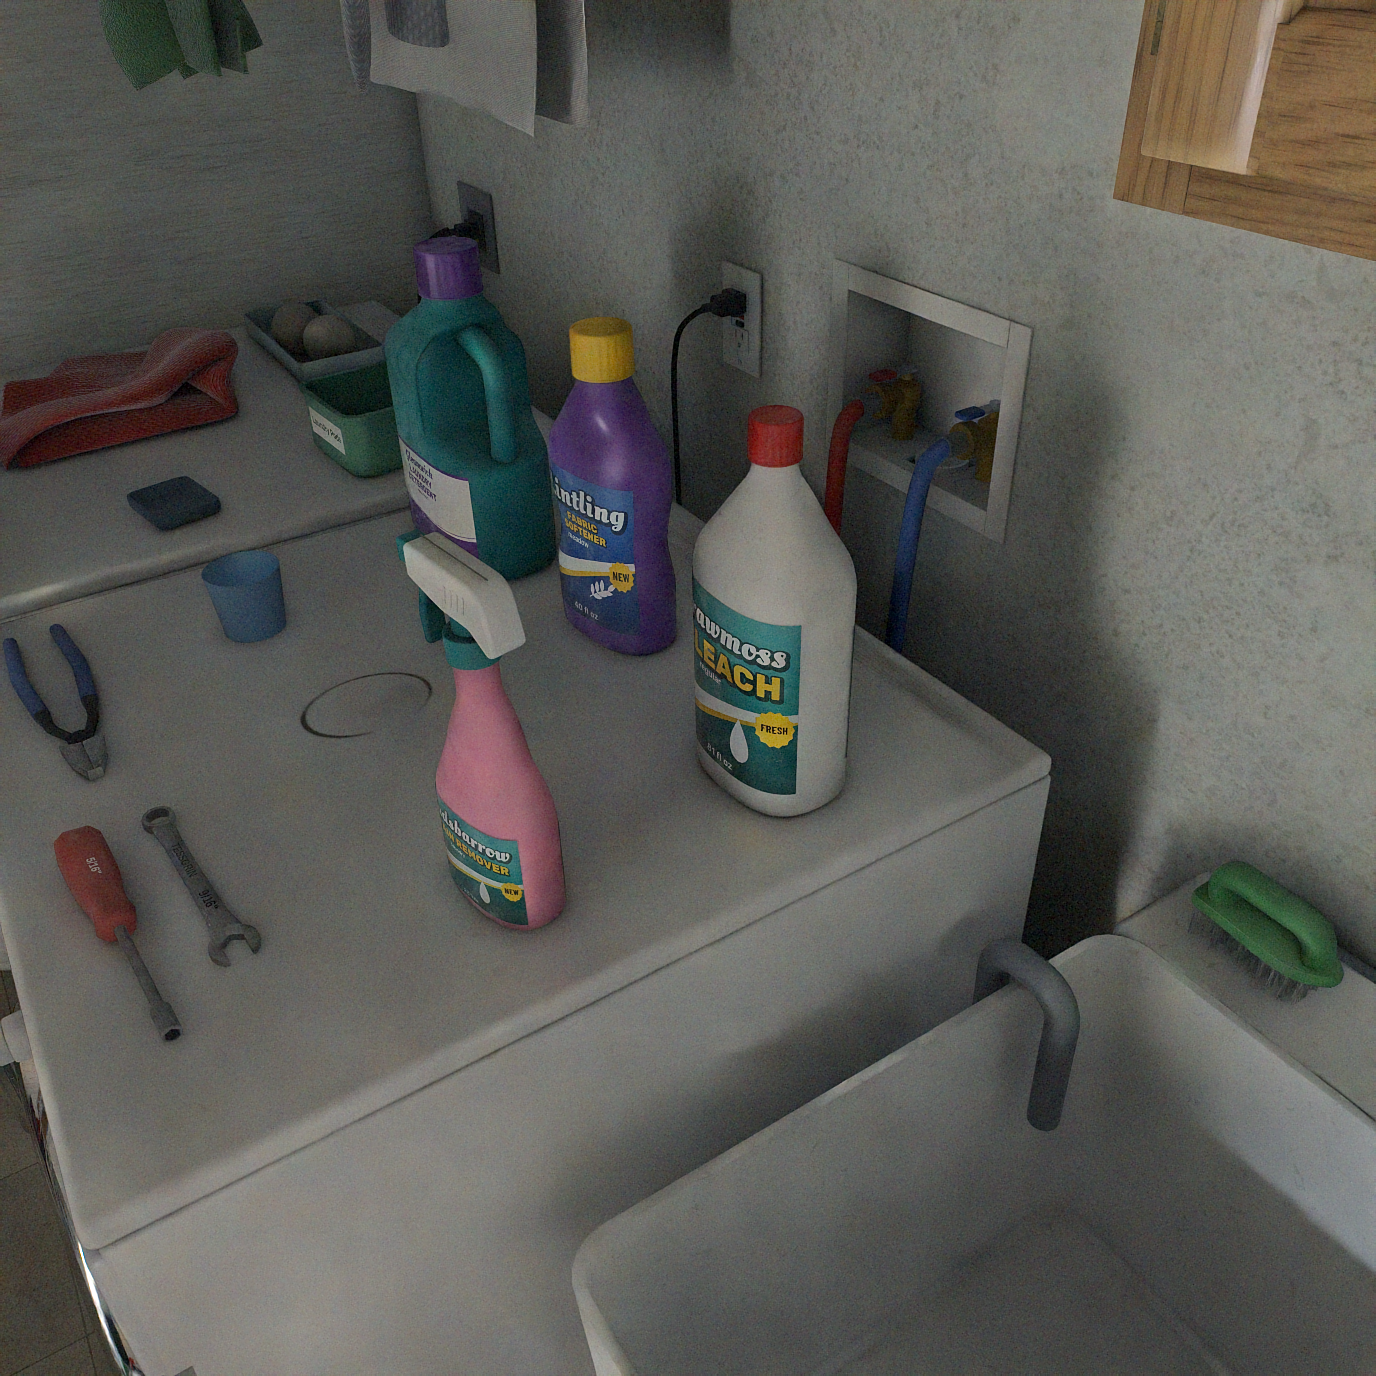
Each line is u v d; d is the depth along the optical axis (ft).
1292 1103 2.755
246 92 5.854
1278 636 2.968
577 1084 2.595
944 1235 3.272
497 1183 2.604
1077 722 3.654
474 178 6.005
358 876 2.740
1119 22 2.800
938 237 3.496
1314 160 1.460
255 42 4.479
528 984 2.467
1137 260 2.963
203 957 2.550
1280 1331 2.976
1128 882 3.690
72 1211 2.088
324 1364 2.569
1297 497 2.806
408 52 4.271
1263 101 1.489
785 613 2.540
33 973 2.525
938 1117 2.982
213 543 4.100
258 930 2.610
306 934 2.597
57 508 4.338
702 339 4.725
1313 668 2.915
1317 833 3.056
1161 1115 3.120
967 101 3.248
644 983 2.561
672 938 2.566
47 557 4.034
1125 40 2.802
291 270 6.347
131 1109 2.244
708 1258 2.681
